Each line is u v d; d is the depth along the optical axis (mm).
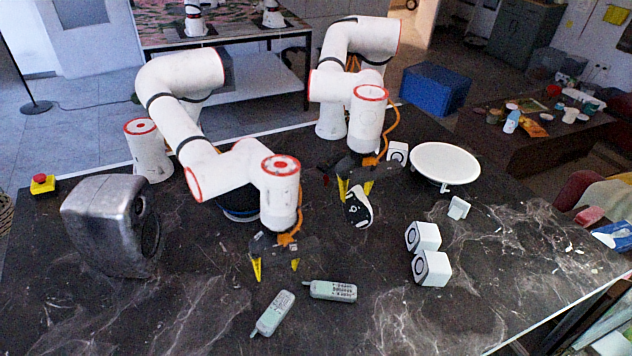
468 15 5597
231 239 1189
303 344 931
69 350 898
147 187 990
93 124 3355
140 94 910
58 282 1043
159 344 917
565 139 2770
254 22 3112
